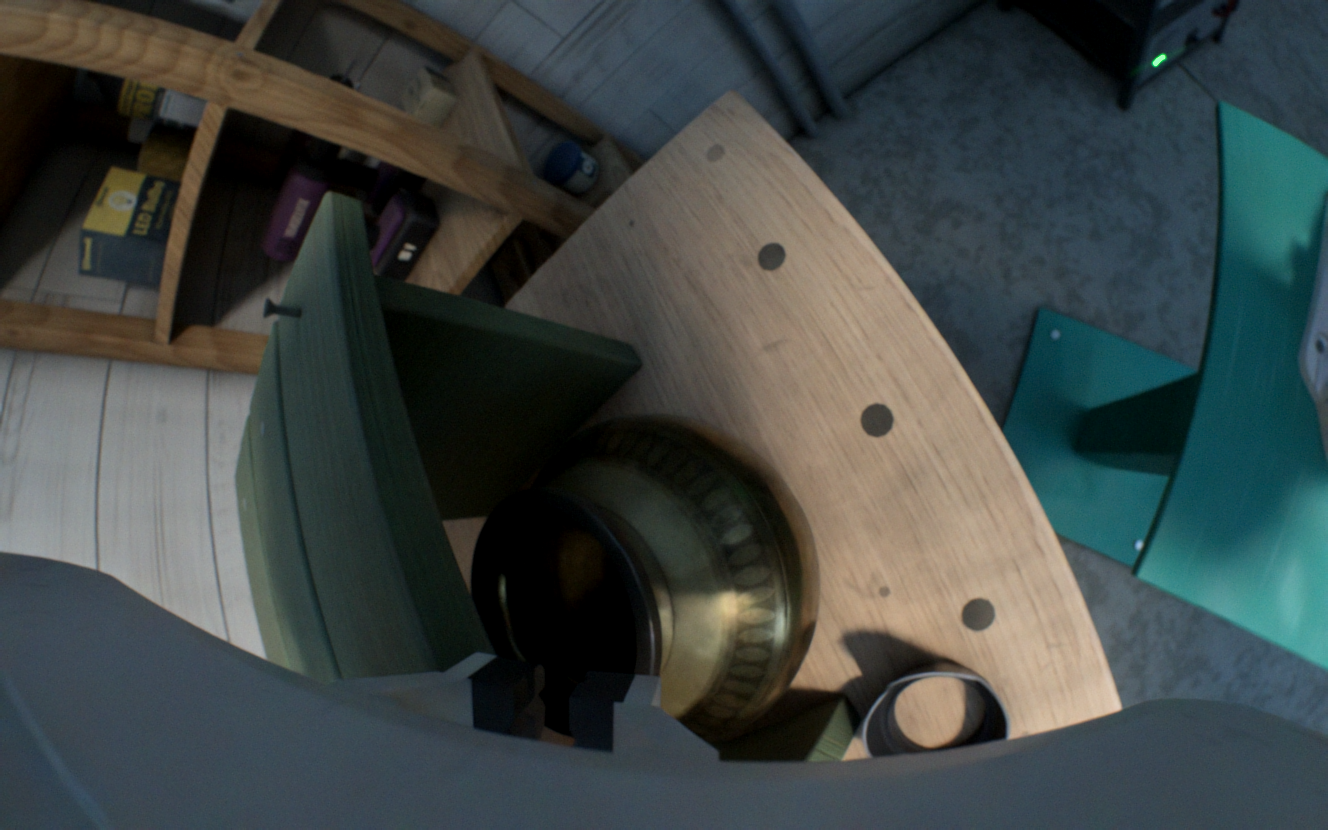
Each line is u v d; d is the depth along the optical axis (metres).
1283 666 0.416
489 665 0.084
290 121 0.288
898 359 0.247
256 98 0.252
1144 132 0.689
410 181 0.627
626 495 0.189
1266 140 0.126
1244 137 0.138
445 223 0.592
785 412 0.282
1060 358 0.840
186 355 0.410
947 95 0.981
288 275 0.620
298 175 0.430
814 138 1.191
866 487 0.253
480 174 0.442
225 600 0.360
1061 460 0.831
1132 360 0.743
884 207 1.084
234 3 0.322
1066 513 0.815
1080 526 0.794
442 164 0.410
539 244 0.962
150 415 0.367
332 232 0.160
